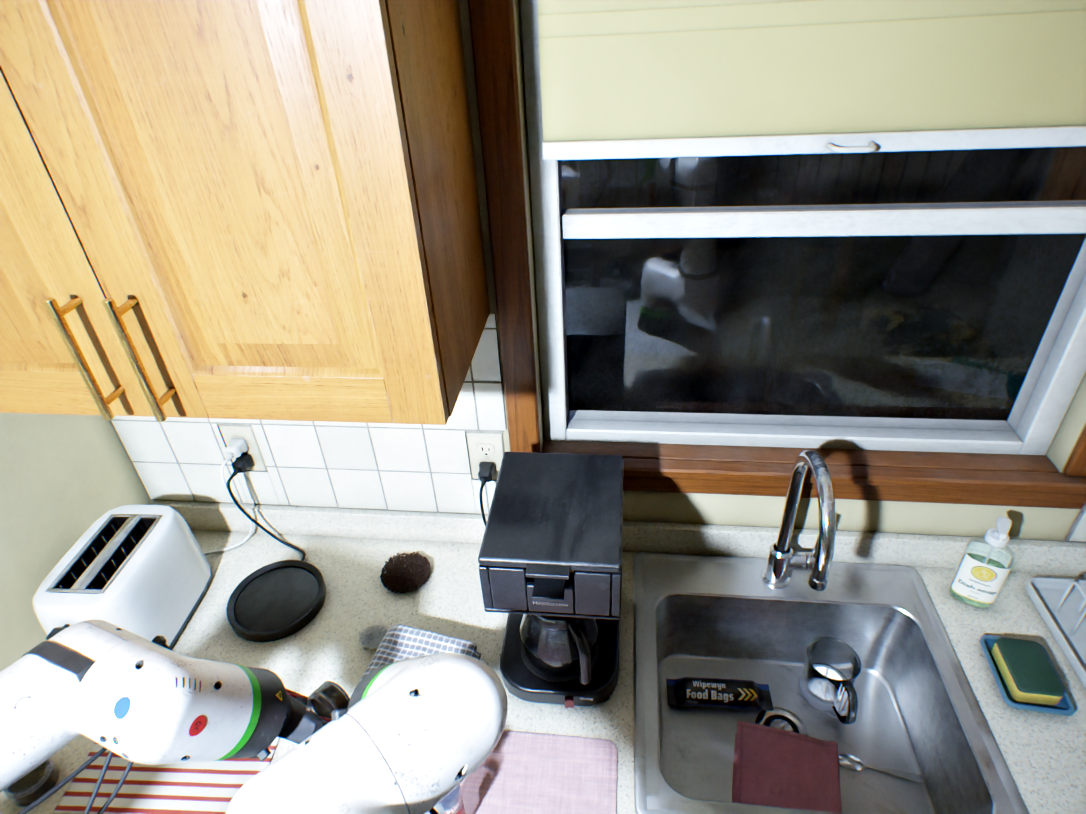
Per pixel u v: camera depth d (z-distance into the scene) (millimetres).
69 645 735
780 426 1271
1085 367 1101
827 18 854
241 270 769
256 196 716
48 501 1219
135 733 660
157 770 1053
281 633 1237
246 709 759
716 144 944
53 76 669
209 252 761
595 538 952
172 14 625
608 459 1094
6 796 1037
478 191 1008
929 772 1127
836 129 924
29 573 1184
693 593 1278
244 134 680
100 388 894
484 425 1253
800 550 1316
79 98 679
